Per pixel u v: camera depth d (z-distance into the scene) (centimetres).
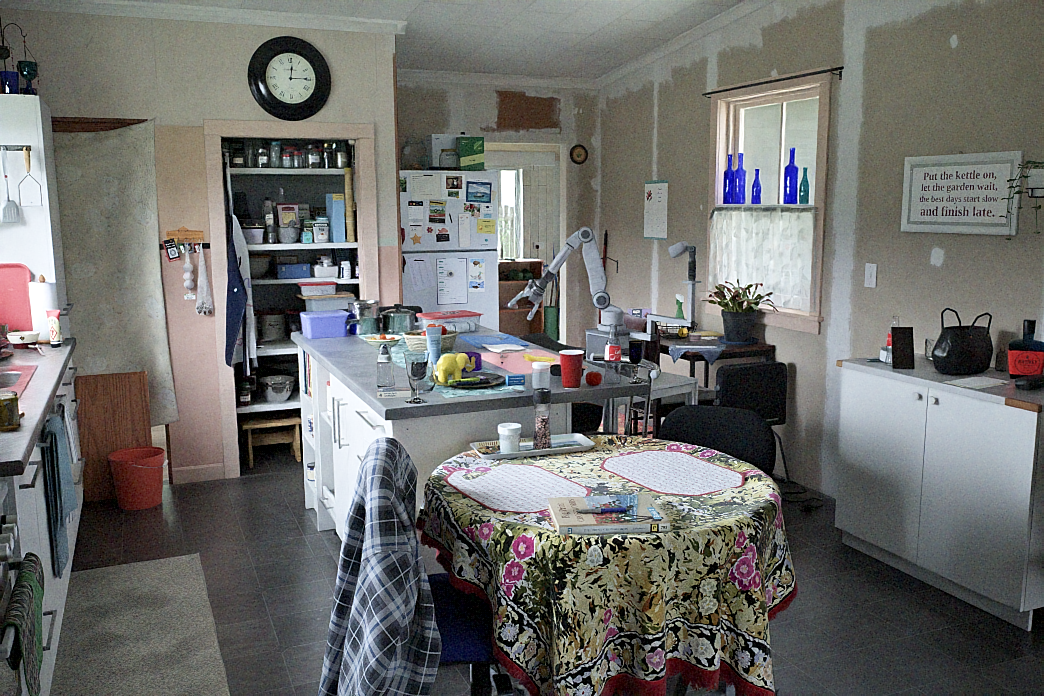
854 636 326.1
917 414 362.4
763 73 506.4
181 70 478.7
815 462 488.5
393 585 212.7
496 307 603.1
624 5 506.2
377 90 519.6
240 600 358.5
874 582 371.9
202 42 480.6
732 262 557.8
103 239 476.4
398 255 538.4
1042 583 327.3
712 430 299.3
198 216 492.4
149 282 489.1
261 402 542.7
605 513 225.2
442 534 235.5
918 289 415.8
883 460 380.9
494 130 656.8
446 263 585.1
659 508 228.8
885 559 390.2
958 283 395.3
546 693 222.8
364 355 382.2
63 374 344.9
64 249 470.8
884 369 376.8
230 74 488.2
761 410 490.8
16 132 401.2
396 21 512.6
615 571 211.0
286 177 582.2
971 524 341.9
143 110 474.5
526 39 563.1
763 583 227.3
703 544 214.1
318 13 493.6
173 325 495.6
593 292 403.5
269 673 302.8
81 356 479.9
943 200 398.5
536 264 907.4
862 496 393.7
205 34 480.6
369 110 519.5
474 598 245.9
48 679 258.6
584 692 210.4
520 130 664.5
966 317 392.6
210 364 506.0
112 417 477.1
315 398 422.7
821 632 329.3
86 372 481.5
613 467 272.3
